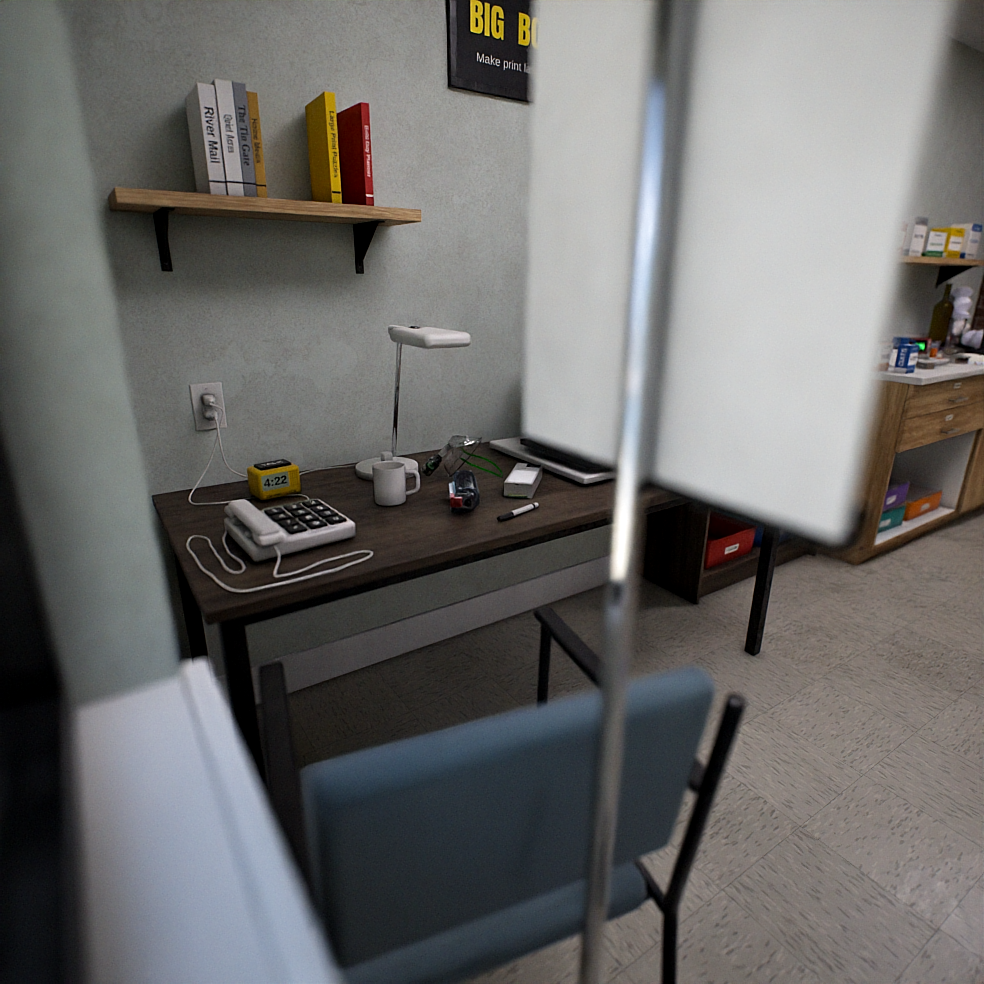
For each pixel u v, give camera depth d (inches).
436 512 59.29
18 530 17.64
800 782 65.73
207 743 19.89
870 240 13.09
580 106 19.19
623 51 17.50
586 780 26.49
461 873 26.15
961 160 138.48
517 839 26.56
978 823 60.92
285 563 48.49
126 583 21.27
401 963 30.81
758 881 54.86
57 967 11.73
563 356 21.86
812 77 13.49
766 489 16.14
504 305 82.07
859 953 49.05
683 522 100.64
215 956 13.65
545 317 22.31
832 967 48.03
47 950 12.03
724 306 16.23
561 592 102.54
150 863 15.80
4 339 17.70
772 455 15.83
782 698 78.92
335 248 68.00
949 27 11.60
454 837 24.82
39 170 17.14
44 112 16.88
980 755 69.67
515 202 78.85
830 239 13.76
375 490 60.71
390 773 22.26
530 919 33.03
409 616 87.17
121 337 59.17
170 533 53.97
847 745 71.02
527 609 99.15
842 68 12.97
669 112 15.87
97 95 53.44
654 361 18.01
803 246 14.27
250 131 54.54
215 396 65.04
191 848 16.22
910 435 107.46
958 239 134.44
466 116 72.22
